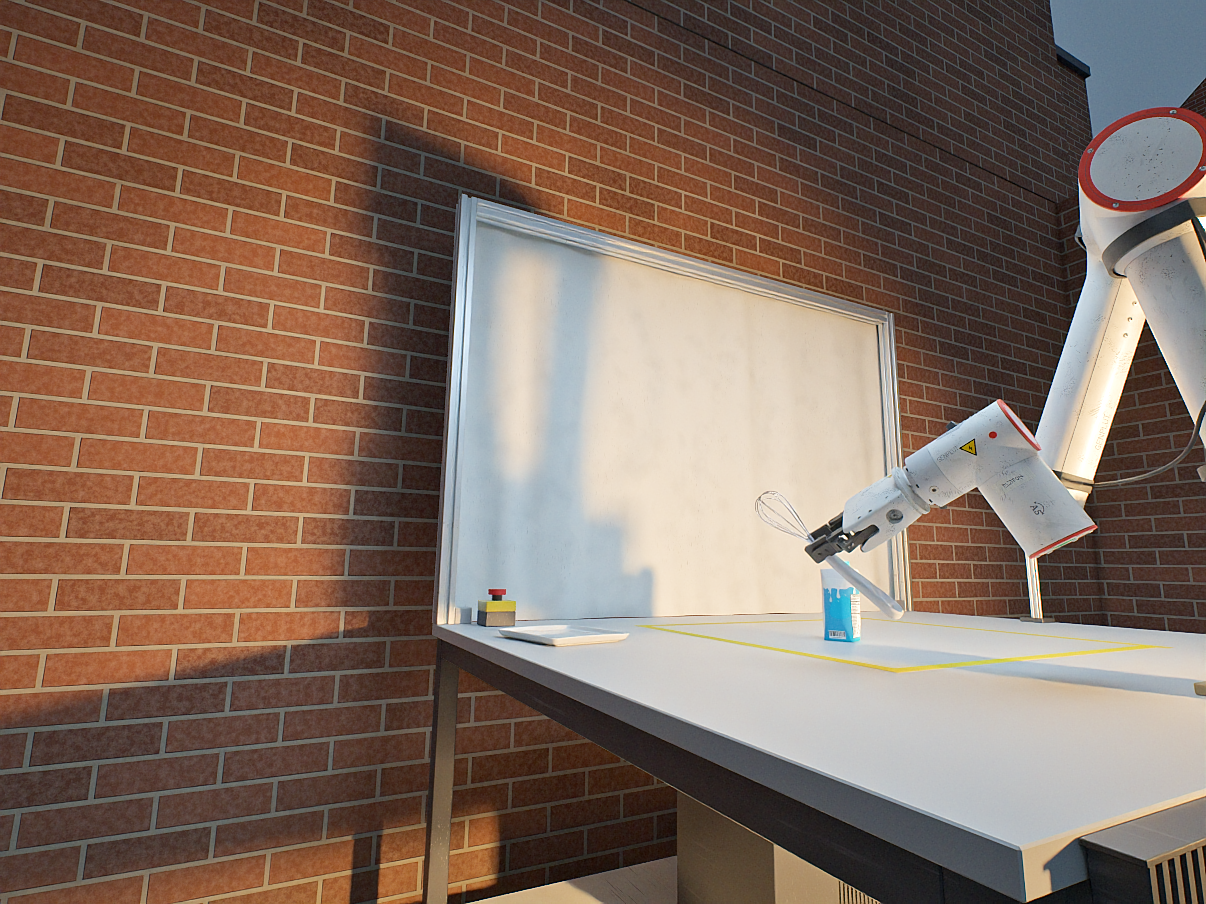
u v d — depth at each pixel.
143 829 1.339
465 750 1.660
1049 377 3.221
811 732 0.539
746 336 2.044
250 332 1.571
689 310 1.961
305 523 1.565
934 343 2.827
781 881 1.088
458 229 1.599
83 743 1.315
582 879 1.464
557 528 1.641
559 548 1.635
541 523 1.633
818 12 2.791
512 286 1.696
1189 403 0.685
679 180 2.282
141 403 1.447
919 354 2.767
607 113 2.177
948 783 0.415
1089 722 0.590
